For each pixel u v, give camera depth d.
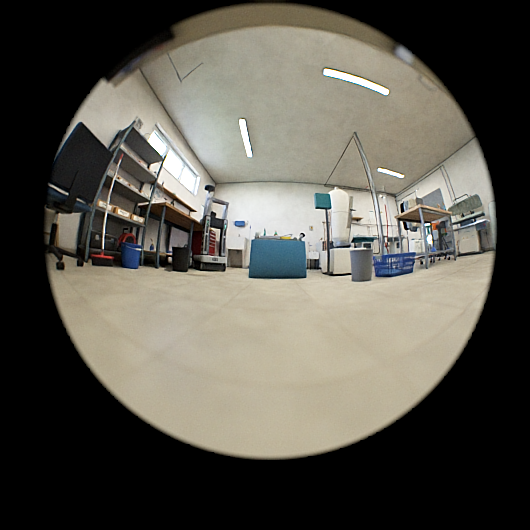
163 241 2.379
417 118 1.300
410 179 3.362
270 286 1.234
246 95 1.774
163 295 0.559
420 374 0.068
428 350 0.105
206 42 0.689
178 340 0.240
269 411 0.091
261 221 4.612
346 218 2.252
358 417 0.054
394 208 4.564
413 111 1.215
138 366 0.104
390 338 0.215
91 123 0.469
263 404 0.104
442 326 0.140
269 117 2.306
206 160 3.602
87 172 0.372
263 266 1.866
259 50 0.942
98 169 0.462
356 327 0.335
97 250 0.736
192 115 2.032
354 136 2.473
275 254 1.920
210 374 0.157
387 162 2.988
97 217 0.907
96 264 0.618
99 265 0.660
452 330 0.101
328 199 2.171
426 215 1.491
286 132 2.702
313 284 1.312
